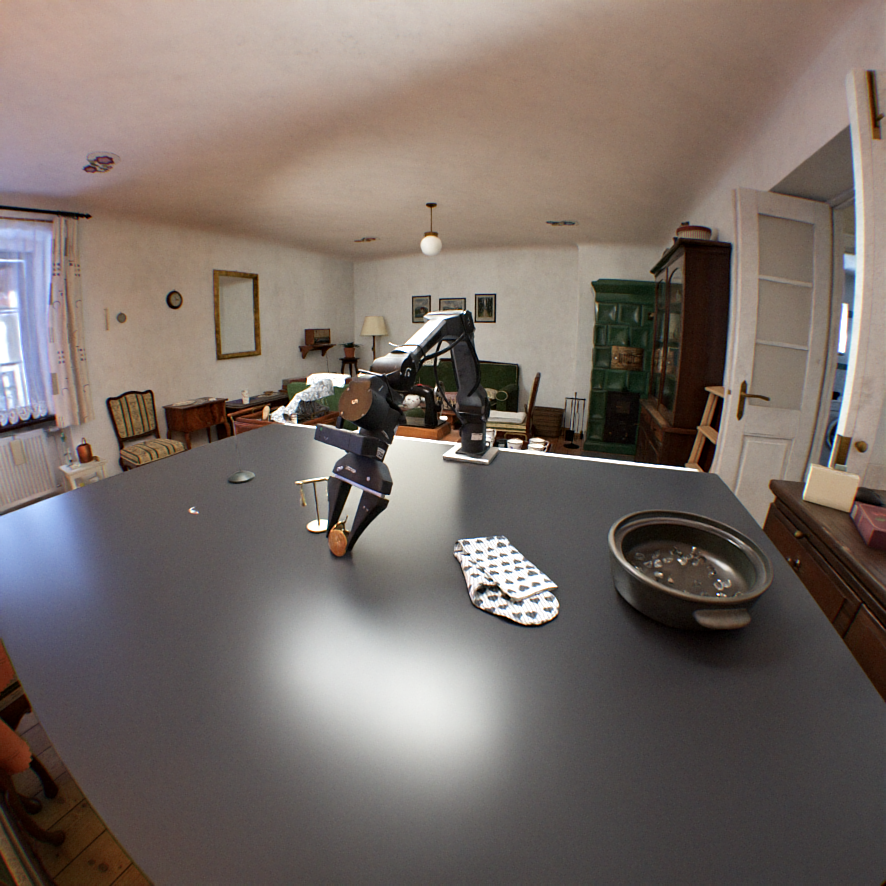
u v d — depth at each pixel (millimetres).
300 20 828
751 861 124
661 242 3560
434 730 280
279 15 786
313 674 337
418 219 3487
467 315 792
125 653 311
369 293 5550
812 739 193
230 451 1072
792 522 584
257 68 1048
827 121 691
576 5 758
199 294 3175
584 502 750
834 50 550
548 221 3389
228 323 3572
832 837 117
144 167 1627
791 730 209
